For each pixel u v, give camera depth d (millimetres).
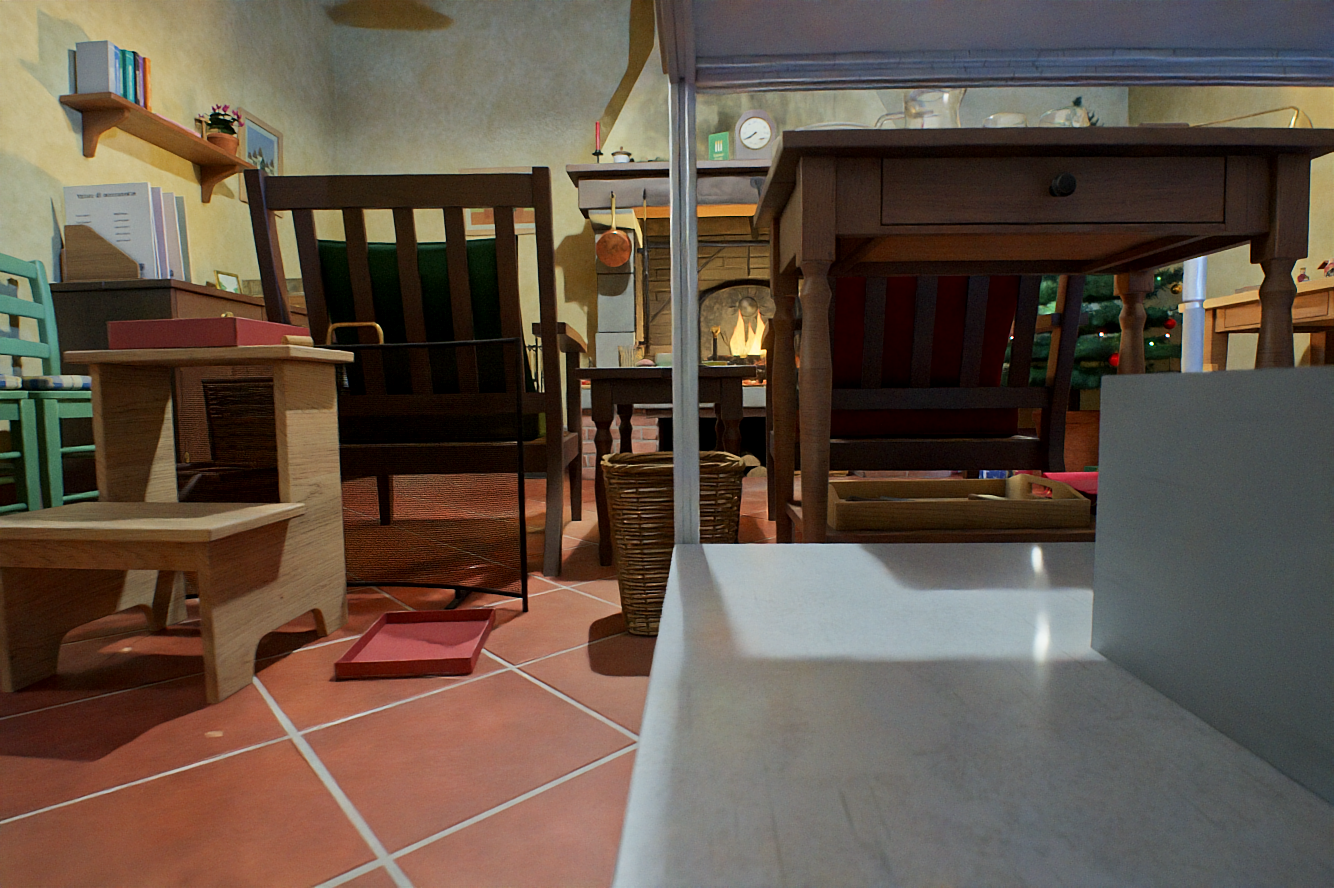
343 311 1590
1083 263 1288
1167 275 3041
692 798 303
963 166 956
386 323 1615
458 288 1547
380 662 989
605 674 997
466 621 1231
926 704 392
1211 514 354
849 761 332
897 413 1655
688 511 835
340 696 925
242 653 950
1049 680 420
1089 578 648
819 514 997
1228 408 341
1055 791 301
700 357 3979
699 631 521
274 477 1841
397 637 1149
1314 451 291
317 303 1541
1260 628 321
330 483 1180
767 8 686
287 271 3559
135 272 2185
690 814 291
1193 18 693
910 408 1580
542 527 2142
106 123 2295
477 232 4051
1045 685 413
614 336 3553
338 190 1462
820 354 976
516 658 1061
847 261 1173
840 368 1688
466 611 1233
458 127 4024
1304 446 296
